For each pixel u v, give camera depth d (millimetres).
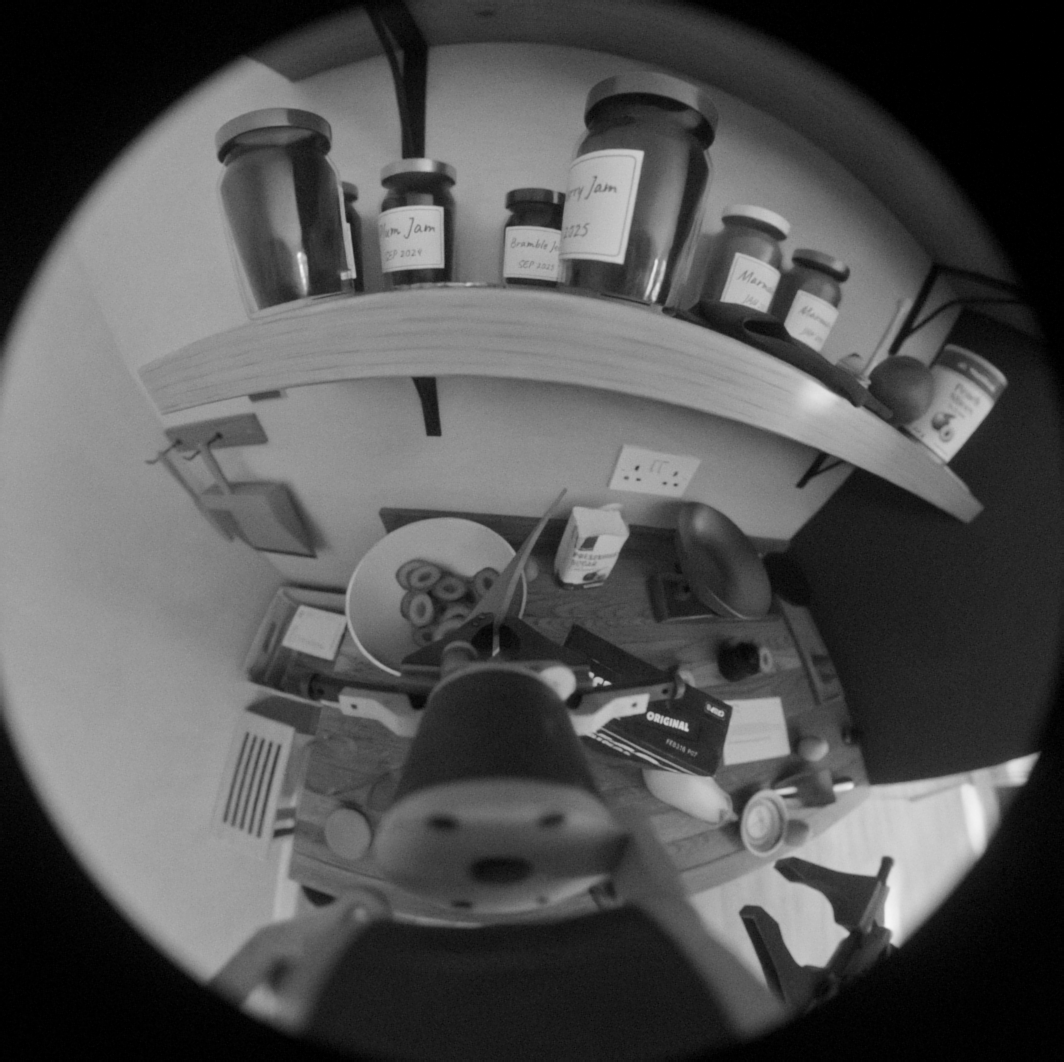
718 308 134
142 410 246
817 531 456
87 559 166
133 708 208
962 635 131
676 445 380
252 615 605
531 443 393
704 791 216
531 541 199
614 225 74
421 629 379
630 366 100
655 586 469
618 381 106
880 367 124
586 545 381
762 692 350
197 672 391
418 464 423
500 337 94
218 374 88
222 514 427
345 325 84
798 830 167
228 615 516
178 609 365
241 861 292
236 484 397
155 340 183
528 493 468
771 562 419
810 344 168
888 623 267
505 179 148
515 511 502
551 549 536
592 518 395
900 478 117
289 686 646
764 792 226
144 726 219
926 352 155
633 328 88
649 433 369
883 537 296
